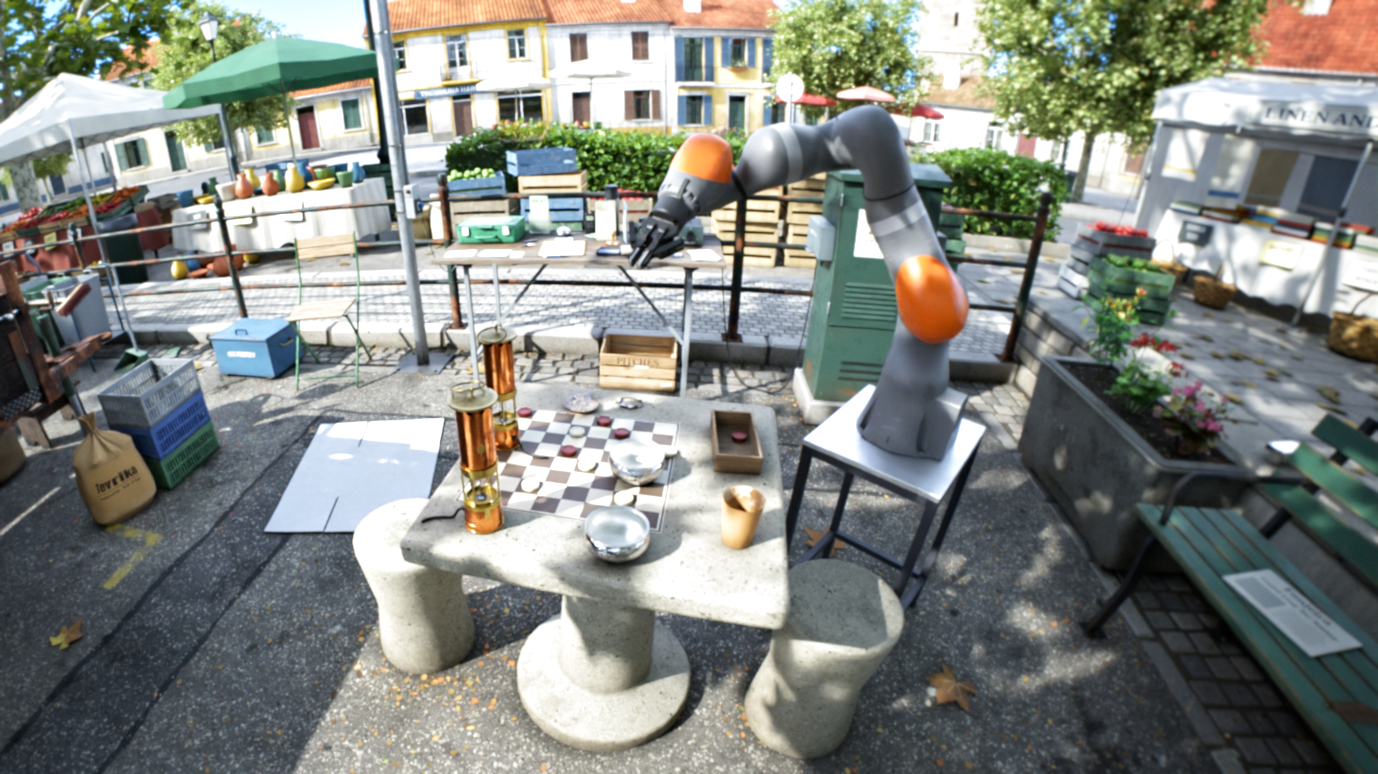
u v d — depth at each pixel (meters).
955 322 1.108
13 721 1.617
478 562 1.102
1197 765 0.983
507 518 1.187
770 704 1.368
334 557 2.257
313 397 3.499
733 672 1.611
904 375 1.267
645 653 1.484
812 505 2.200
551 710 1.527
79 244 4.621
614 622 1.386
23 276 5.042
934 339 1.155
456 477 1.328
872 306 2.359
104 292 6.341
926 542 1.918
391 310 4.367
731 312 3.290
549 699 1.552
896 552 1.905
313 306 3.550
